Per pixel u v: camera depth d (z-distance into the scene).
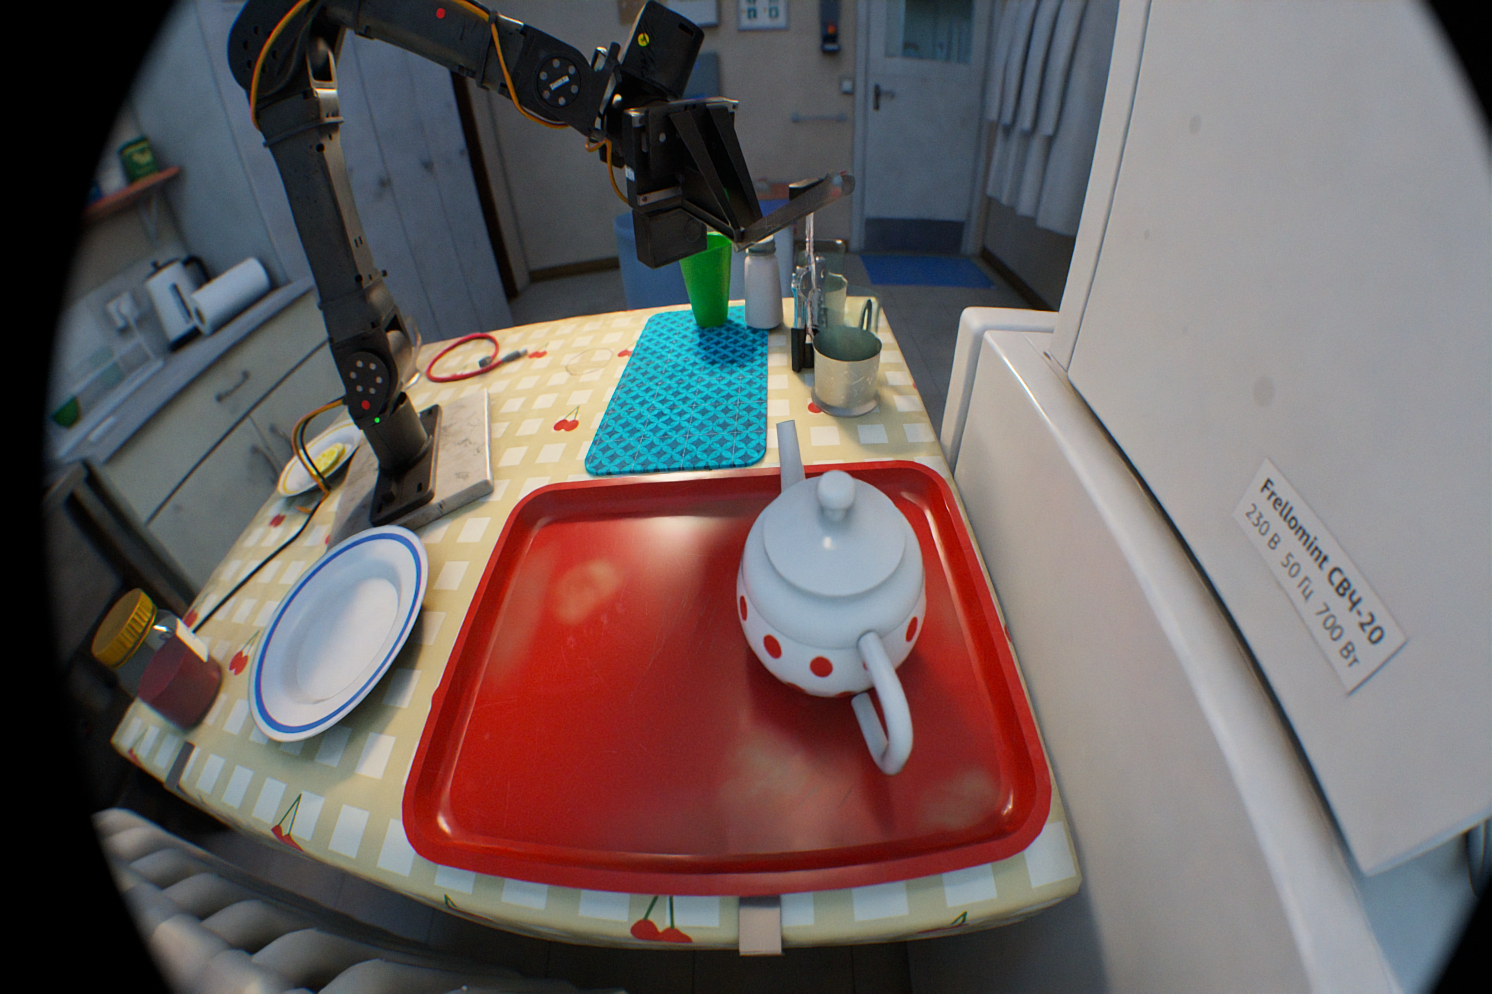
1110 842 0.211
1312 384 0.120
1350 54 0.074
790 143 2.797
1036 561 0.316
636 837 0.222
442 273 1.644
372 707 0.259
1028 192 1.698
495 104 2.400
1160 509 0.234
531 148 2.627
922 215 3.123
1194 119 0.154
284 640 0.270
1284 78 0.103
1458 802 0.056
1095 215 0.247
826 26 2.259
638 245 0.397
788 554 0.229
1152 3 0.156
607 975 0.650
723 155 0.321
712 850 0.220
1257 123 0.121
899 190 3.012
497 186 2.630
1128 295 0.227
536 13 2.101
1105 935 0.200
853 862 0.208
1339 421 0.110
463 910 0.200
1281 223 0.122
